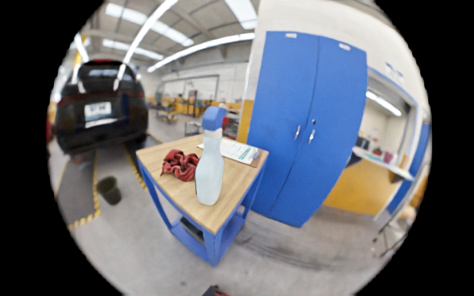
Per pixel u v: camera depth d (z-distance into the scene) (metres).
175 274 0.298
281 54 0.600
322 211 1.037
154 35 2.969
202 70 5.669
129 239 0.366
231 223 0.785
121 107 0.877
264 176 0.887
